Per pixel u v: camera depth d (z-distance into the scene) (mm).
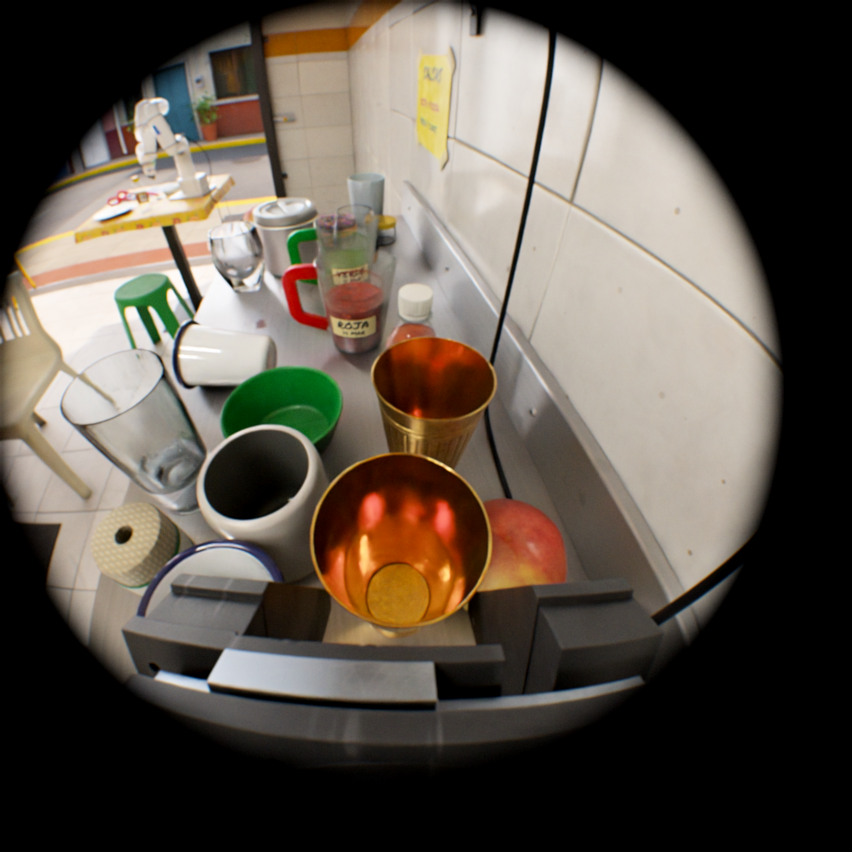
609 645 63
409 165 754
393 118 854
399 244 707
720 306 148
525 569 200
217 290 587
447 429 211
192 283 2082
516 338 344
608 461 241
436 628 236
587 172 225
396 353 257
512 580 198
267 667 57
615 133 190
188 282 2072
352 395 402
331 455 344
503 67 299
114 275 2751
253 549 181
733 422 146
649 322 195
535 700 54
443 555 213
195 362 364
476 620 139
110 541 205
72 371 1330
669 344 182
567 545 275
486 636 121
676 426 183
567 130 235
